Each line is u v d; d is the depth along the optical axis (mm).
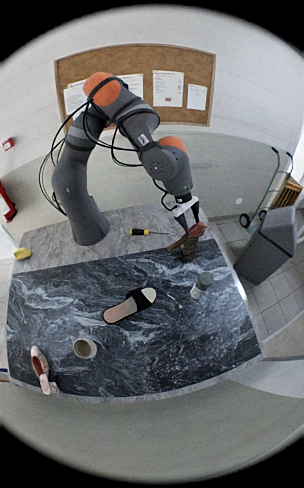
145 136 368
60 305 586
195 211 598
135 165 507
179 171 435
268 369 462
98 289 648
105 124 441
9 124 454
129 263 732
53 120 632
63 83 425
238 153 1192
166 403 492
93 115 378
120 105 326
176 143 401
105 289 650
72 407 385
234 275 692
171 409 412
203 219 915
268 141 1070
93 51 286
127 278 686
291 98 569
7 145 551
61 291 628
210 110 814
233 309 591
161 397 375
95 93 280
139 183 1298
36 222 1272
